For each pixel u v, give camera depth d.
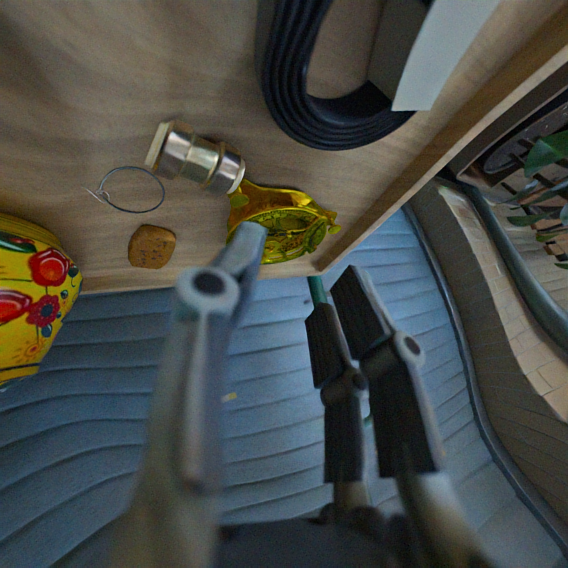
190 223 0.181
